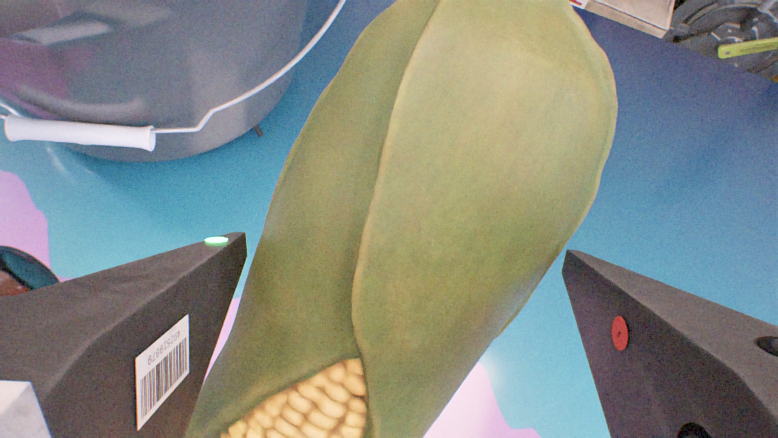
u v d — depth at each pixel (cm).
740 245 46.9
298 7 34.2
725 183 49.8
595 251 44.2
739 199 49.2
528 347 39.5
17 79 26.8
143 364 6.2
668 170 49.3
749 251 46.7
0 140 40.0
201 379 8.4
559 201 8.6
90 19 22.0
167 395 7.0
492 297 8.6
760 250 47.0
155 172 40.9
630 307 7.7
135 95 29.5
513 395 37.8
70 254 37.1
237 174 41.9
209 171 41.6
